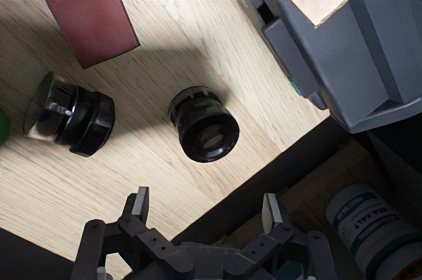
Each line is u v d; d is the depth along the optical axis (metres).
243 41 0.416
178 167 0.479
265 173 1.878
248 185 1.883
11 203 0.426
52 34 0.347
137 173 0.463
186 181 0.496
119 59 0.380
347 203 1.847
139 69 0.393
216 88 0.437
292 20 0.277
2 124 0.348
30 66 0.355
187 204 0.519
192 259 0.212
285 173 1.927
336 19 0.289
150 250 0.221
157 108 0.425
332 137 1.903
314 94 0.394
